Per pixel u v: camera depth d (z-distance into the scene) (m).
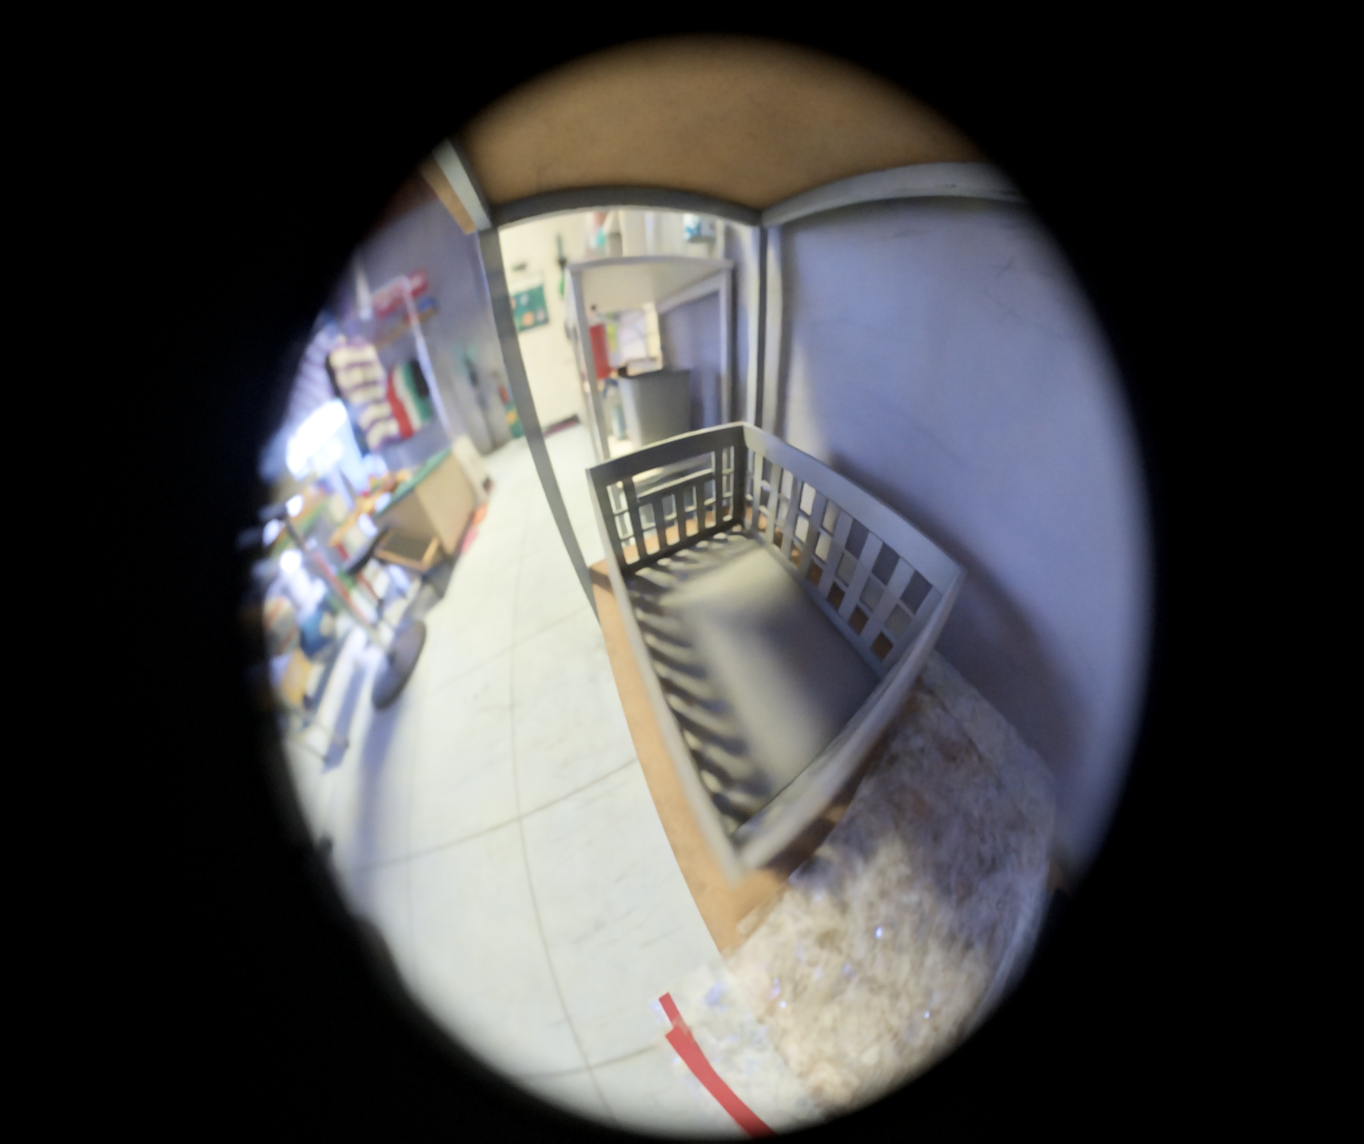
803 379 0.450
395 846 0.219
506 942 0.203
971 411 0.202
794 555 0.548
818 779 0.115
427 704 0.492
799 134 0.096
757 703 0.340
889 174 0.102
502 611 0.741
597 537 0.977
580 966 0.213
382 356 1.025
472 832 0.321
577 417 2.764
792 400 0.501
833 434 0.442
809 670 0.366
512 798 0.391
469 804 0.357
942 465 0.270
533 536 1.029
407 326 1.063
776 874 0.211
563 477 1.447
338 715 0.348
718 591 0.477
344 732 0.323
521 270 1.226
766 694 0.348
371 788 0.271
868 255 0.219
